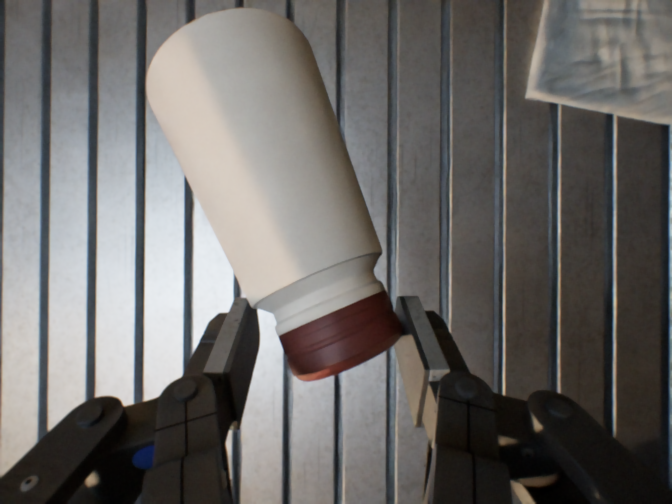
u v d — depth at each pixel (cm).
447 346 10.2
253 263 9.8
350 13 34.5
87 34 36.0
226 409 9.0
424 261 33.9
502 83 34.0
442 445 6.5
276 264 9.5
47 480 6.3
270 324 34.7
